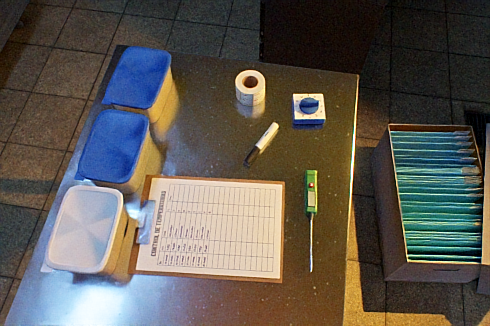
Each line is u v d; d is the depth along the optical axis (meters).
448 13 2.379
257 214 0.926
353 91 1.079
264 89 1.046
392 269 1.603
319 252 0.891
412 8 2.400
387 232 1.674
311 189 0.939
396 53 2.250
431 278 1.650
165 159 0.994
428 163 1.687
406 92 2.135
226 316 0.834
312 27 1.606
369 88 2.149
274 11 1.607
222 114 1.050
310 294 0.852
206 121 1.041
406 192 1.647
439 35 2.306
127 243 0.903
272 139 1.016
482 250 1.439
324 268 0.876
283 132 1.025
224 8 2.409
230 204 0.937
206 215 0.925
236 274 0.867
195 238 0.902
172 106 1.062
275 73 1.107
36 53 2.268
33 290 0.860
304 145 1.008
